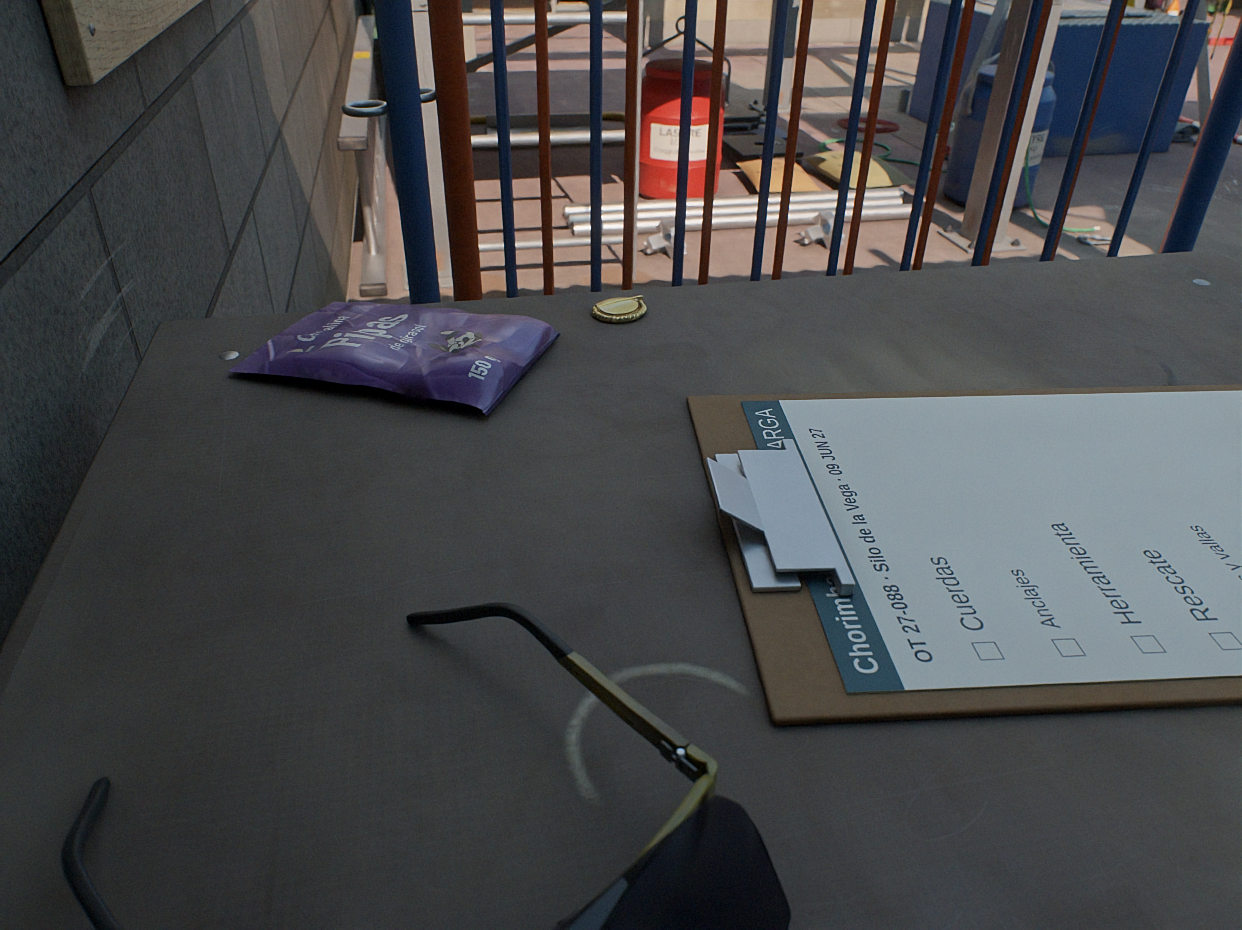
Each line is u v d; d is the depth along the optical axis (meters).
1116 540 0.400
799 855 0.276
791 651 0.342
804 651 0.342
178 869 0.268
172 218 0.830
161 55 0.851
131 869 0.268
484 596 0.370
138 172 0.743
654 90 3.012
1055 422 0.485
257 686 0.328
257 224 1.251
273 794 0.290
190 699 0.323
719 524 0.411
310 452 0.458
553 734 0.312
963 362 0.553
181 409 0.491
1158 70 3.703
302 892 0.263
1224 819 0.289
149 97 0.797
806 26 0.910
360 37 3.551
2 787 0.291
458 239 0.942
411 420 0.485
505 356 0.515
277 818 0.283
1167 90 0.975
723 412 0.490
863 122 4.275
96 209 0.639
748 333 0.583
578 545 0.399
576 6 6.769
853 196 3.197
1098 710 0.324
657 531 0.408
